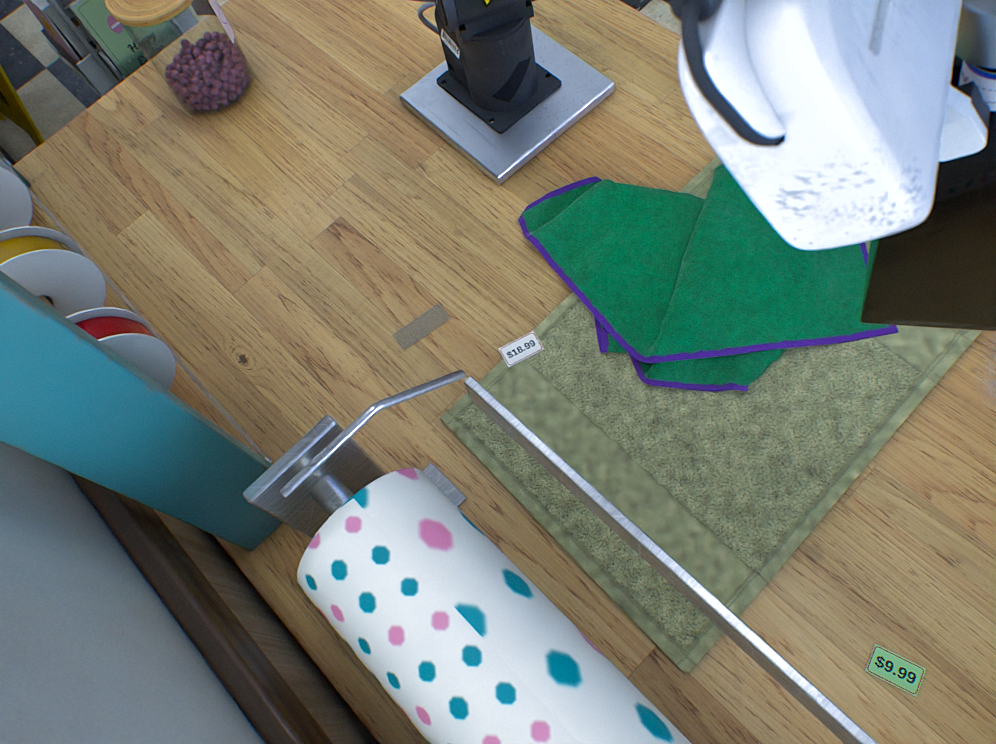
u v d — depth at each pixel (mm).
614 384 595
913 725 479
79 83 2166
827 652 503
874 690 490
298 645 582
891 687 489
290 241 703
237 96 777
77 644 321
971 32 232
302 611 566
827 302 585
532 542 560
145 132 786
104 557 418
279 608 569
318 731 424
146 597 422
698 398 580
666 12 1940
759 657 383
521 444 460
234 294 689
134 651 359
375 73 771
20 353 327
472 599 368
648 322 601
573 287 628
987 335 570
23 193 562
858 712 486
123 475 425
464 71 700
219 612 446
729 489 550
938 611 502
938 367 562
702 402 579
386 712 529
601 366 603
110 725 293
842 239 207
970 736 472
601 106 711
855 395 563
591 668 361
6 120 2151
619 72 723
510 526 568
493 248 667
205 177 750
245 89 789
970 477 532
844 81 175
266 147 753
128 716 309
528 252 660
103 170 774
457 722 349
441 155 716
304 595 570
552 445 583
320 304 671
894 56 193
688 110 694
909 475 539
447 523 398
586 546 550
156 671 361
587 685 352
